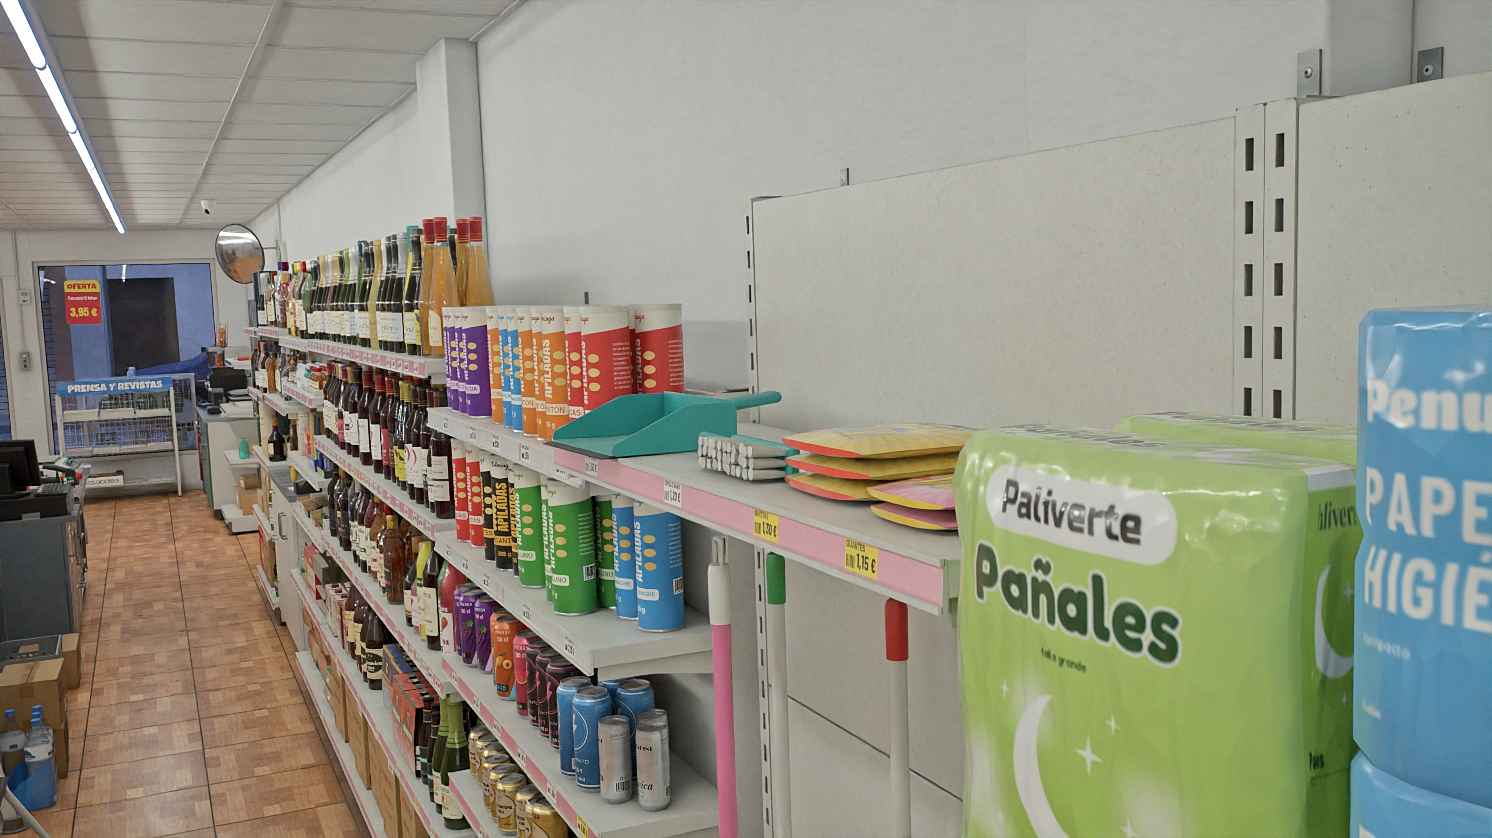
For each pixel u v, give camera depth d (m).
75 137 5.286
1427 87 0.913
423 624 3.480
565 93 3.236
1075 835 0.774
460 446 2.906
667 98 2.629
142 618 7.834
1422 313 0.541
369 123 5.760
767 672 1.994
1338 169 0.984
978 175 1.401
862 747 1.735
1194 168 1.116
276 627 7.499
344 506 4.777
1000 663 0.837
